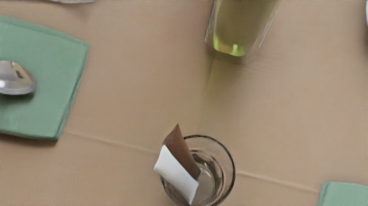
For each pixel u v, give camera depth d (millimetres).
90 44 601
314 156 586
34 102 571
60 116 569
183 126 586
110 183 568
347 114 598
